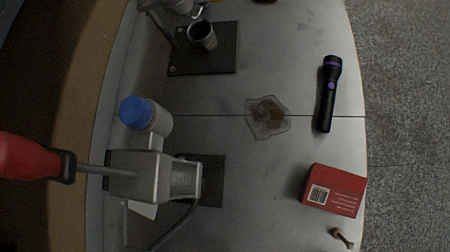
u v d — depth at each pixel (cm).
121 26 53.5
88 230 41.9
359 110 40.8
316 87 43.9
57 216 34.2
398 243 98.5
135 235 44.7
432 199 98.3
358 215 36.2
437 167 102.1
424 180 103.3
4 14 11.8
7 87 24.3
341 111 41.7
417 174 105.8
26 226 26.2
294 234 38.2
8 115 24.9
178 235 42.8
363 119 40.2
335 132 41.0
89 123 45.5
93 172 15.1
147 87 52.8
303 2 49.4
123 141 50.8
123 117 20.2
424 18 125.0
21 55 26.4
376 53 129.8
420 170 105.7
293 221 38.9
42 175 7.4
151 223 44.6
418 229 96.5
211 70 49.0
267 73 46.9
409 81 119.8
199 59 50.4
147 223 44.8
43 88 32.4
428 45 120.3
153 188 20.2
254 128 44.8
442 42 117.0
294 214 39.2
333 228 36.5
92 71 45.6
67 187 38.1
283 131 43.4
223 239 40.8
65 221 36.1
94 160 46.5
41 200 30.9
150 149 21.6
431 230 92.9
